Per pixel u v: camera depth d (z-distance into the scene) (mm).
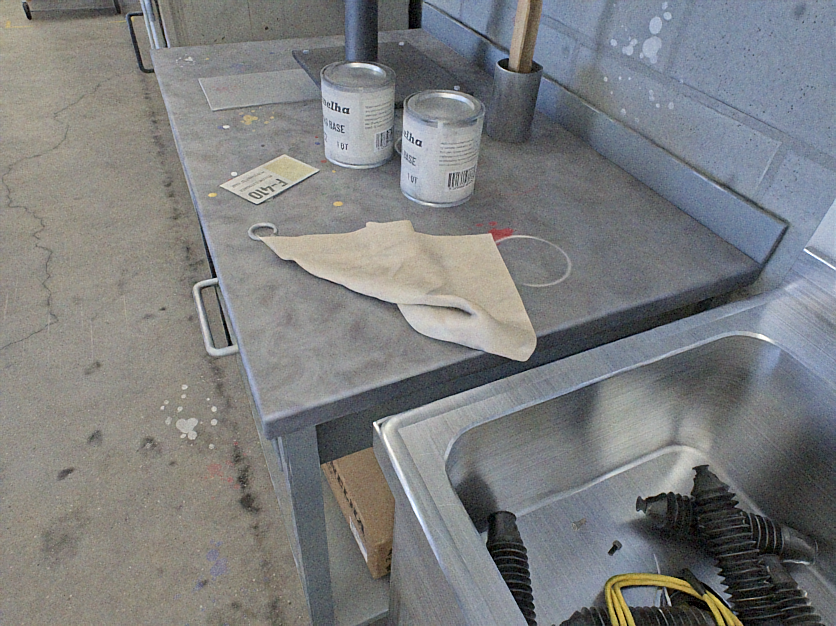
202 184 797
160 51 1185
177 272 2005
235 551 1280
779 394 643
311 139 920
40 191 2348
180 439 1492
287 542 1301
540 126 1007
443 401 540
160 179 2473
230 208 755
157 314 1840
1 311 1813
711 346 638
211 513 1344
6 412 1527
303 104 1023
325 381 539
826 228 654
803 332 645
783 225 684
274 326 592
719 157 763
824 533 627
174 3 1200
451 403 539
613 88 907
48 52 3530
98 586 1211
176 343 1748
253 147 889
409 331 597
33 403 1554
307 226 733
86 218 2222
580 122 962
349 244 694
